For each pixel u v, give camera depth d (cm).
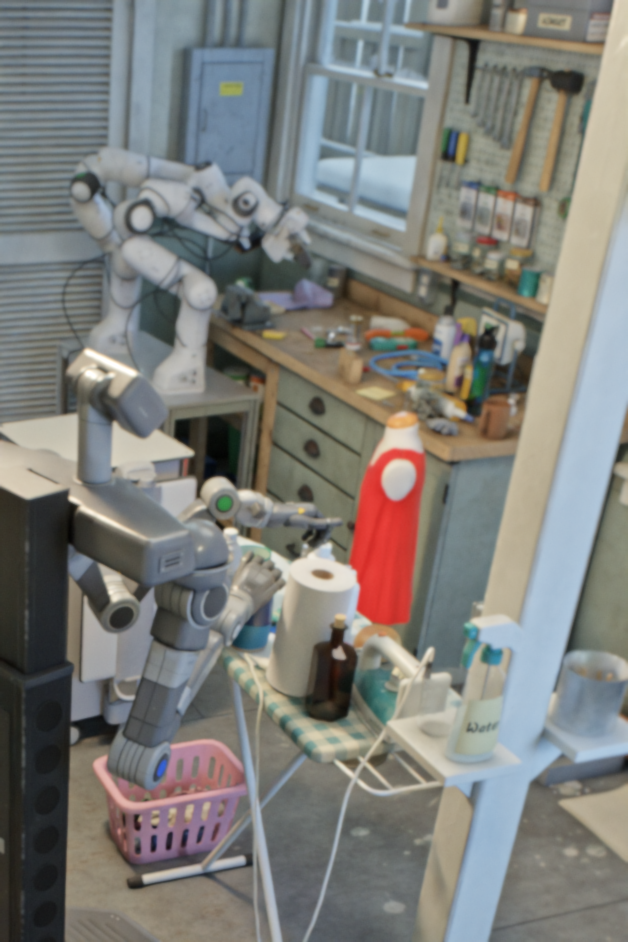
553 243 407.8
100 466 219.2
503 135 421.0
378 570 364.8
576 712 208.6
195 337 466.6
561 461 184.6
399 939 333.6
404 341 456.7
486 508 392.5
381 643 243.1
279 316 494.9
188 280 455.7
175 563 205.5
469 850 222.0
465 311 457.3
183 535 204.8
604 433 184.2
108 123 529.0
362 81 498.0
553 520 189.6
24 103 516.0
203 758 370.1
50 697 229.4
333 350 456.5
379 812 381.5
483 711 197.4
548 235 409.7
